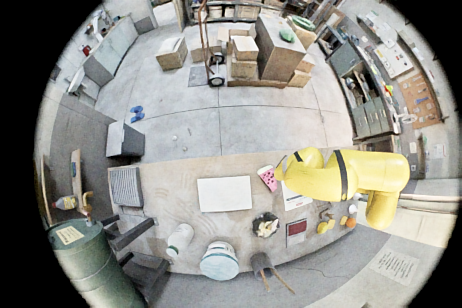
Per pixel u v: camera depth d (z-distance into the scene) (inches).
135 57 44.86
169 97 49.28
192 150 49.95
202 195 17.12
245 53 36.68
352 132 66.57
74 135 9.94
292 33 28.50
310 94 62.10
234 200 17.82
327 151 21.80
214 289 13.21
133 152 37.02
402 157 4.12
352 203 22.54
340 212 21.69
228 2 37.13
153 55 47.85
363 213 46.50
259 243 18.47
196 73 51.97
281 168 13.59
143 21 31.45
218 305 9.57
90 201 15.74
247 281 15.55
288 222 19.53
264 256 17.19
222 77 47.37
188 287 12.59
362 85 48.80
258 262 15.75
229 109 53.69
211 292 12.37
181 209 16.92
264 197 19.15
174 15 51.28
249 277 16.63
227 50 50.73
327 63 69.73
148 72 47.23
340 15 33.51
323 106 63.09
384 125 38.49
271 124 56.36
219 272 12.70
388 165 4.89
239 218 18.30
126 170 15.32
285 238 19.26
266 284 11.47
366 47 36.17
